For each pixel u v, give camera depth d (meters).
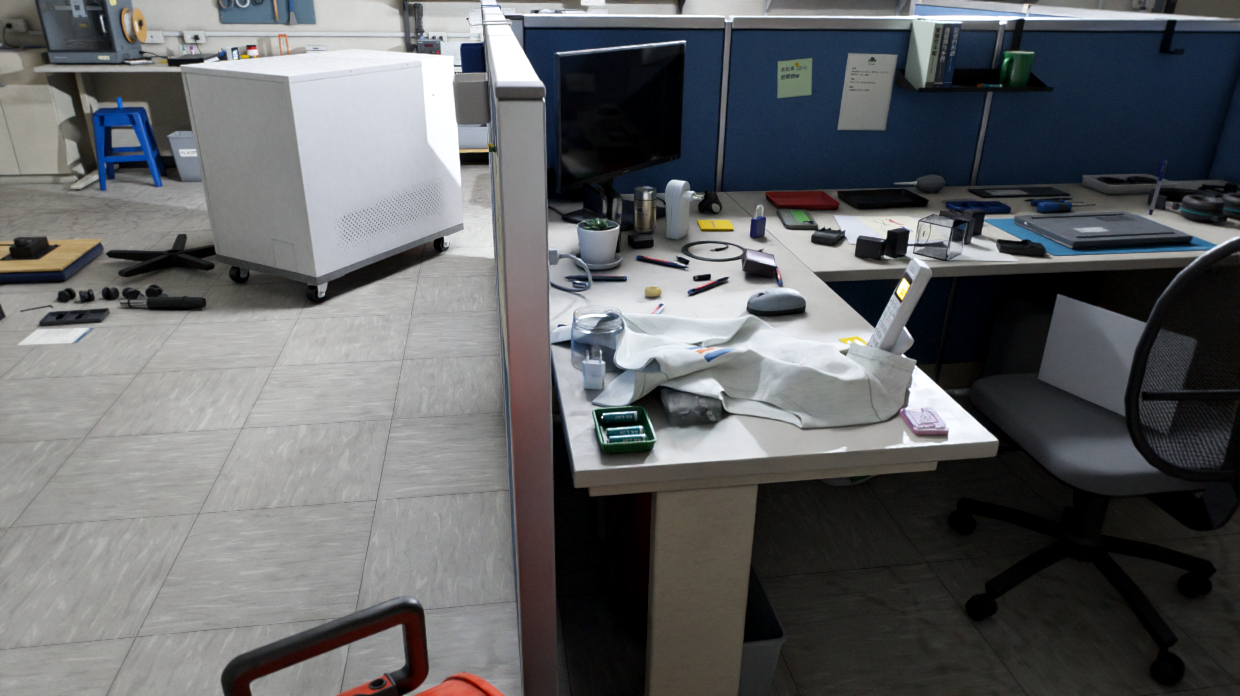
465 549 2.076
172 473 2.366
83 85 5.391
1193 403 1.485
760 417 1.180
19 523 2.146
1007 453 2.531
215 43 5.634
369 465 2.419
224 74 3.307
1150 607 1.756
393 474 2.378
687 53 2.279
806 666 1.742
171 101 5.681
